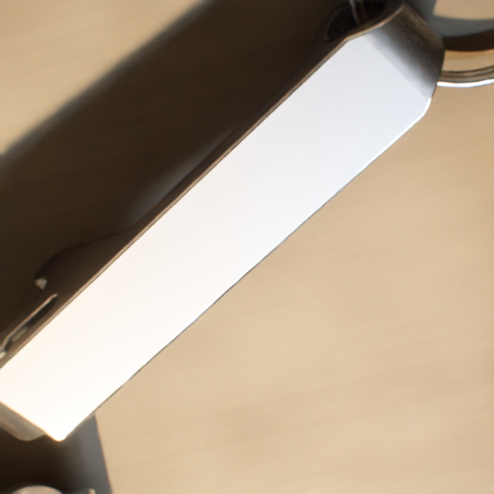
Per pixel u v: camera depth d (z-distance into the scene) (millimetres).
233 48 149
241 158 143
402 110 142
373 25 138
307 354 171
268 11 147
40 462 180
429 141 156
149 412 176
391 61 140
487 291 166
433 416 177
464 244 163
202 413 176
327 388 174
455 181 158
